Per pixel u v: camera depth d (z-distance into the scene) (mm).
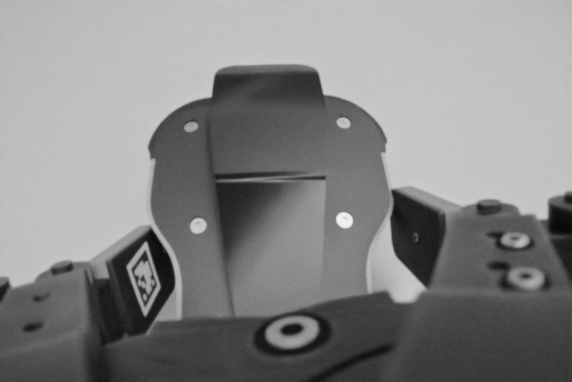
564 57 228
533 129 176
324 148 94
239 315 77
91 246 127
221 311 84
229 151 93
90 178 143
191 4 224
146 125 161
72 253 124
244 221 85
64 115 164
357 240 94
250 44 199
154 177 100
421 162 157
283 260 82
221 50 194
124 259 76
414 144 163
